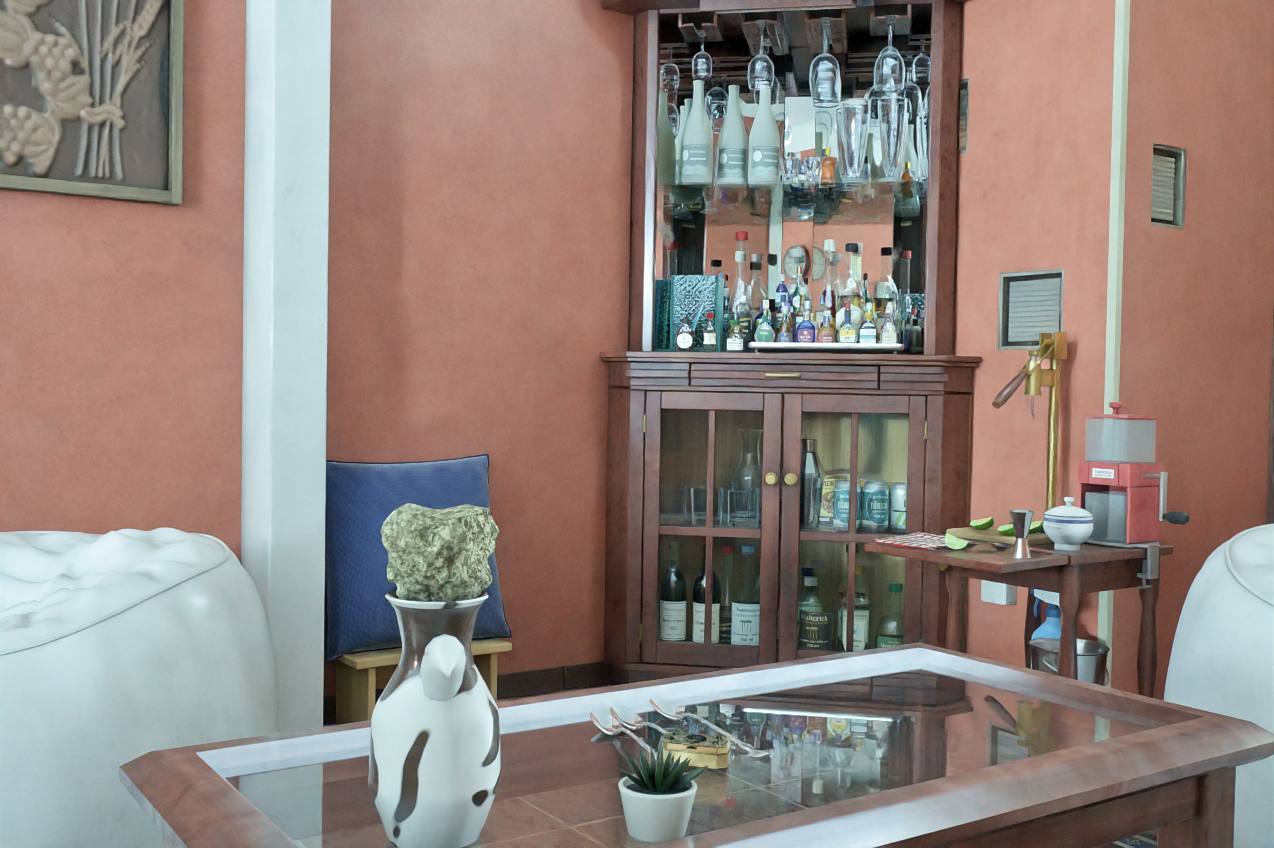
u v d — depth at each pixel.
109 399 2.578
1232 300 3.006
